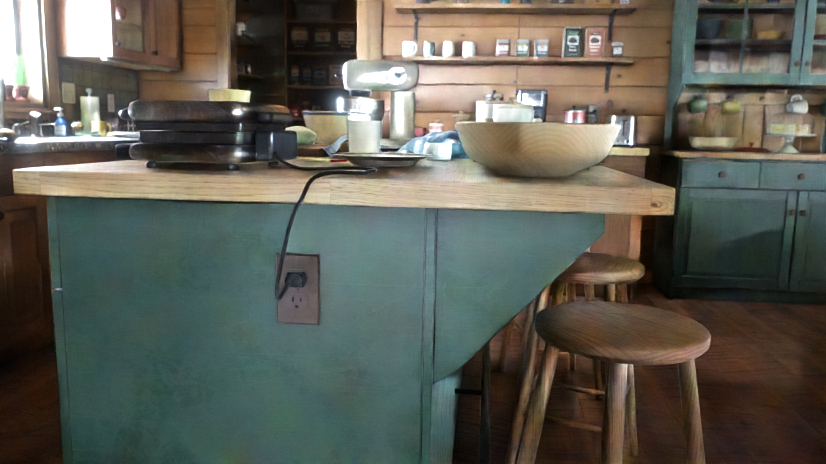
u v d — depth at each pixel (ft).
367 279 3.428
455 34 14.505
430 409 3.497
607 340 3.894
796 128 13.019
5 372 8.801
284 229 3.437
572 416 7.778
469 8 13.770
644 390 8.616
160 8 14.153
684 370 4.189
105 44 12.393
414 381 3.481
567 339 3.967
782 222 12.915
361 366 3.501
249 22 21.241
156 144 3.672
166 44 14.470
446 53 14.075
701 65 14.008
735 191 12.901
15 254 8.729
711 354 10.088
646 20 14.037
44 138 11.504
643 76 14.207
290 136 3.955
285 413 3.588
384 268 3.409
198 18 15.070
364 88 8.830
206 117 3.572
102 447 3.740
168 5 14.497
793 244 12.931
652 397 8.389
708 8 13.244
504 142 3.338
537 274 3.354
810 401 8.361
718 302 13.258
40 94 12.217
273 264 3.471
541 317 4.351
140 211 3.508
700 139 13.170
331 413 3.558
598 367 8.227
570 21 14.206
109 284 3.589
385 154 4.727
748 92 13.985
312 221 3.414
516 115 7.240
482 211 3.338
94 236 3.558
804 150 14.032
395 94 8.839
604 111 14.400
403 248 3.383
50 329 9.981
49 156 9.329
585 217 3.286
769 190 12.834
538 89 14.483
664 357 3.787
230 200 3.311
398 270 3.403
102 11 12.307
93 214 3.540
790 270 13.013
